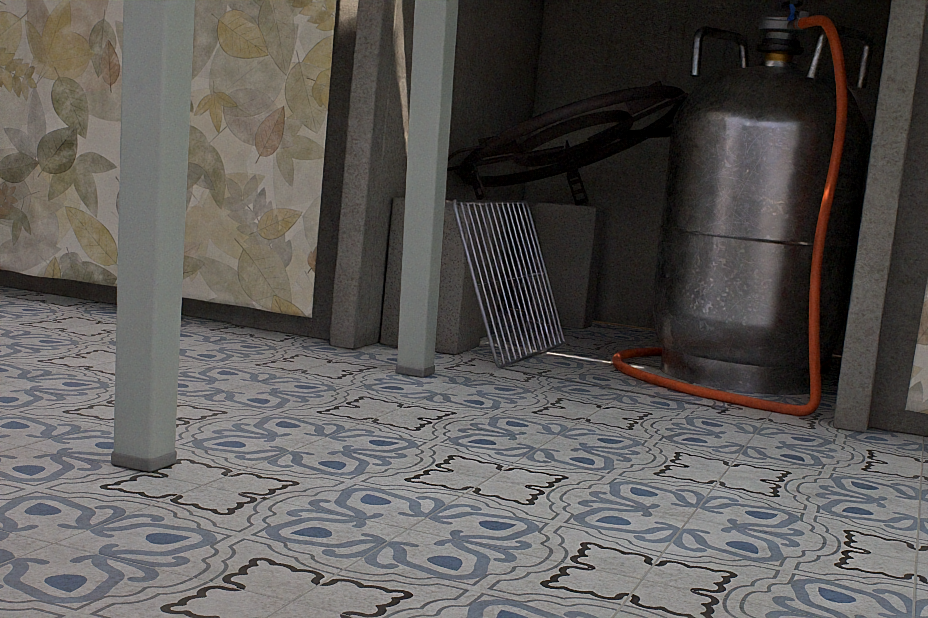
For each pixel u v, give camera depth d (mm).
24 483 1056
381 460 1251
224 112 1902
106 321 1933
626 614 887
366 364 1782
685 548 1057
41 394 1394
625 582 955
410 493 1142
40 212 2029
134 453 1126
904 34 1577
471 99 2215
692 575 988
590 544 1042
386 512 1076
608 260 2518
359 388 1604
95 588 837
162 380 1126
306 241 1870
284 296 1890
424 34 1672
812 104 1804
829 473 1388
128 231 1107
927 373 1566
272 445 1268
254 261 1914
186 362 1664
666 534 1092
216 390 1505
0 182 2068
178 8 1089
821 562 1056
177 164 1113
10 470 1090
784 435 1572
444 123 1695
